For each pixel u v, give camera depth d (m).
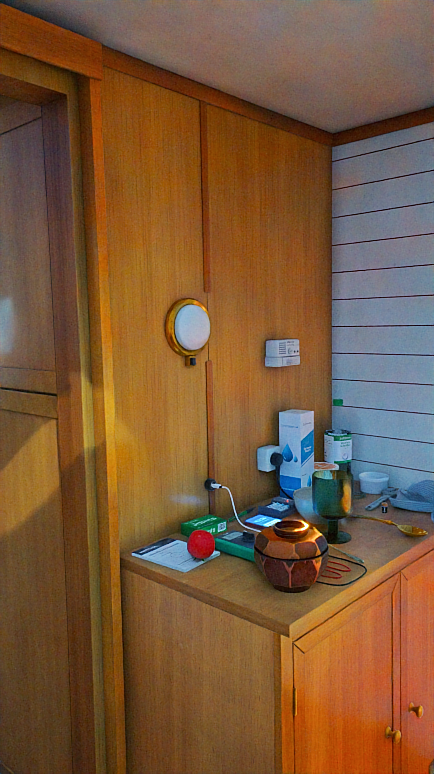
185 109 1.500
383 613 1.390
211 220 1.588
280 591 1.212
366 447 1.986
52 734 1.657
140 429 1.452
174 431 1.534
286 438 1.798
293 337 1.881
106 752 1.428
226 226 1.631
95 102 1.258
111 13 1.183
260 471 1.799
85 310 1.320
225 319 1.649
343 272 1.988
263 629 1.123
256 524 1.580
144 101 1.407
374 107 1.733
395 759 1.461
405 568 1.452
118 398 1.399
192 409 1.576
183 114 1.496
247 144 1.674
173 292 1.505
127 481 1.433
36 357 1.546
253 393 1.754
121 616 1.385
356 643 1.306
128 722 1.439
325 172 1.954
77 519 1.384
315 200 1.923
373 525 1.584
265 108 1.712
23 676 1.742
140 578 1.360
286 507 1.669
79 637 1.421
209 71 1.457
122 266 1.386
